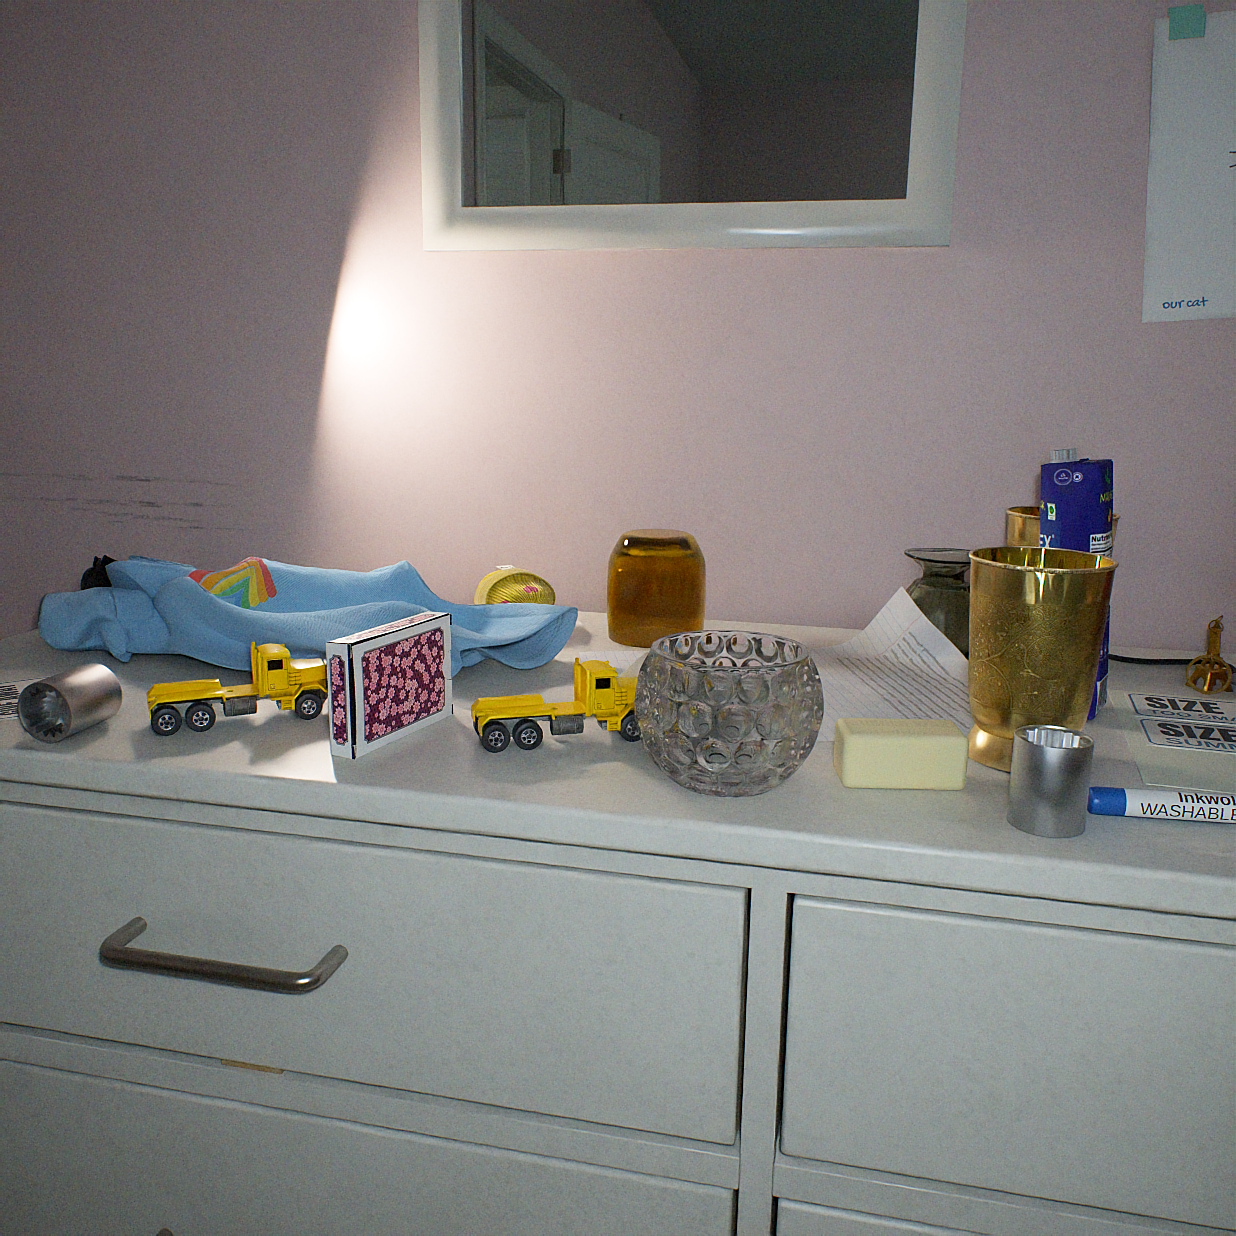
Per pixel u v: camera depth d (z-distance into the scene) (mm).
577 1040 608
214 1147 683
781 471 964
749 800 575
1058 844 527
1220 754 652
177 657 833
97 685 662
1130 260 869
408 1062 637
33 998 692
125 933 642
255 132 1009
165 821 646
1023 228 881
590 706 651
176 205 1042
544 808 565
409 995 627
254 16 988
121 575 845
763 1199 602
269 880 633
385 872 614
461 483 1033
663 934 583
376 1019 636
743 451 968
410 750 642
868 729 595
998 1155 565
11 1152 723
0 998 698
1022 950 540
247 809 626
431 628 676
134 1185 704
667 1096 602
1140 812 554
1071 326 888
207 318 1058
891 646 854
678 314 956
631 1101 608
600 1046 605
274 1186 678
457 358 1010
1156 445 891
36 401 1119
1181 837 537
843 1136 583
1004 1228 573
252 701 675
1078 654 599
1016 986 545
